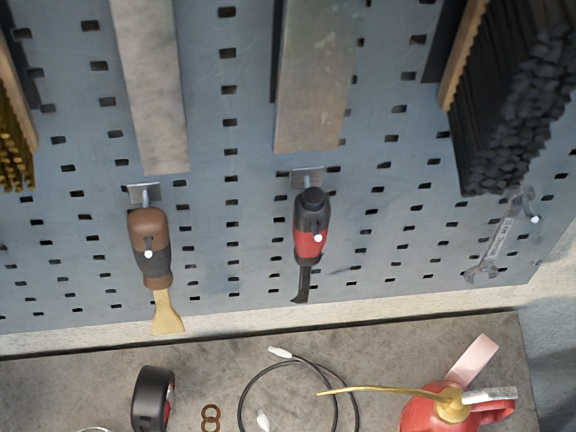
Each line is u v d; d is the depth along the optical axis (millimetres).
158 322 821
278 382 1060
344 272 868
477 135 490
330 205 735
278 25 513
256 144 636
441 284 920
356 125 624
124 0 436
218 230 759
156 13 448
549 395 1550
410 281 905
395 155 667
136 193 682
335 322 1094
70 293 935
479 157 496
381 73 567
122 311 908
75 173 649
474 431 968
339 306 1044
